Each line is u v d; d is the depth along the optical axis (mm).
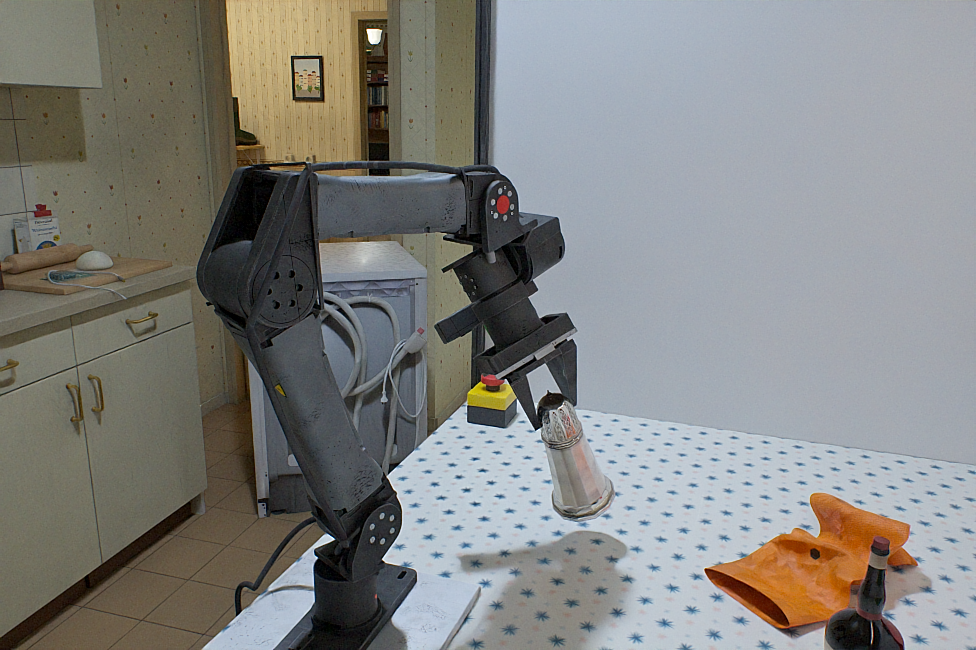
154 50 3075
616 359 1316
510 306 783
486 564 885
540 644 752
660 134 1203
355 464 696
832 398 1213
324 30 5231
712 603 822
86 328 2092
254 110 5522
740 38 1133
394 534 735
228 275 588
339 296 2571
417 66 3083
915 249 1124
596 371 1333
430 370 3404
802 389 1225
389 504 722
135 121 3009
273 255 560
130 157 3000
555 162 1269
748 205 1186
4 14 2058
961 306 1122
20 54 2116
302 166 5527
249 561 2435
